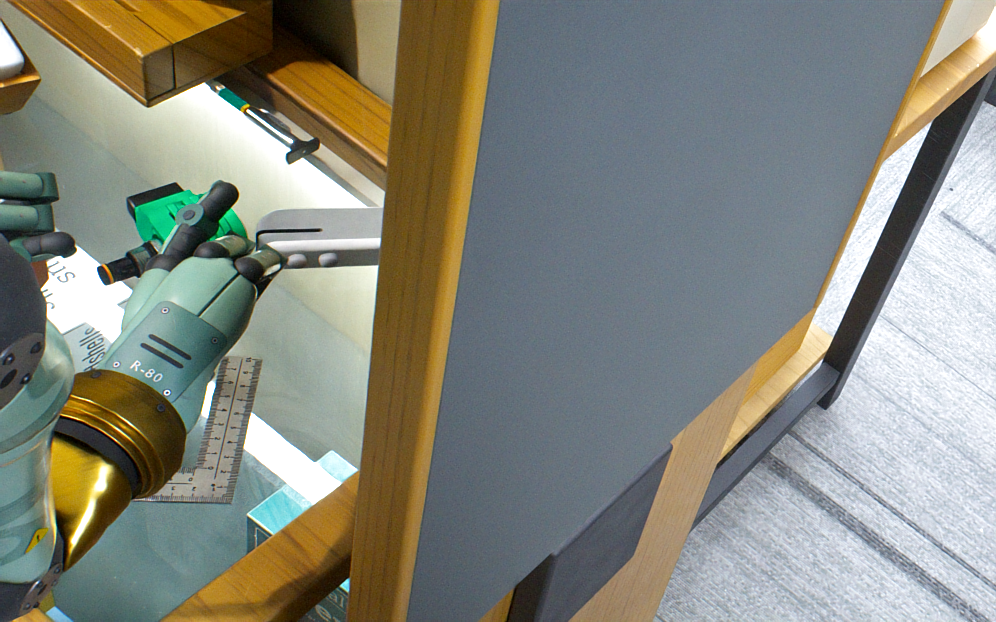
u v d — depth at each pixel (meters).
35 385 0.448
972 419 2.253
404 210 0.484
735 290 0.833
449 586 0.717
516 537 0.763
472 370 0.571
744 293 0.855
